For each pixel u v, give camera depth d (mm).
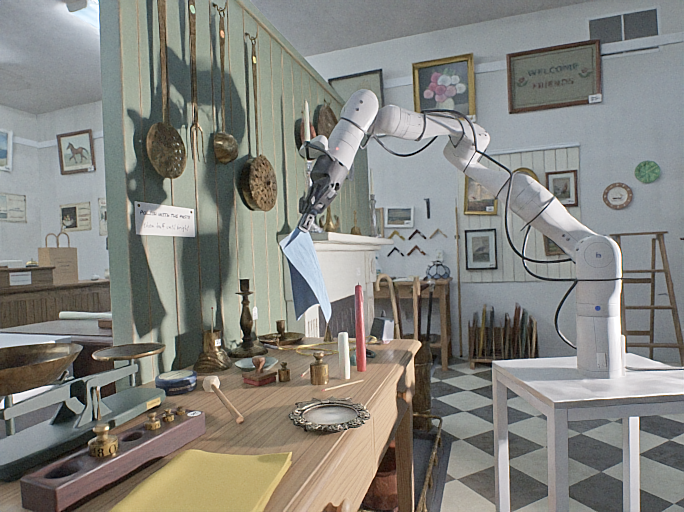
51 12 3592
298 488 461
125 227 863
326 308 885
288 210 1586
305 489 466
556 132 3884
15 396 787
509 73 3932
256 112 1325
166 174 934
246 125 1317
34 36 3954
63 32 3916
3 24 3724
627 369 1010
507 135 4020
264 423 649
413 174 4316
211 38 1156
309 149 910
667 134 3606
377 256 4462
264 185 1301
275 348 1154
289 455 516
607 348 945
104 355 693
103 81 871
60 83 5016
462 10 3853
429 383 2480
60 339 877
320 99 1942
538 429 2411
